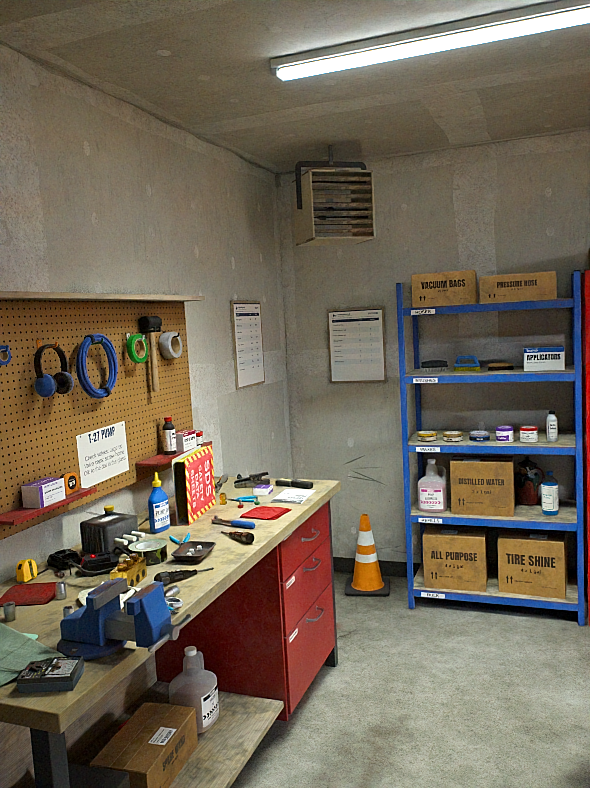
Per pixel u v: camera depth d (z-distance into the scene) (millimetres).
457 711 2879
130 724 2352
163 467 3019
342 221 3652
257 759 2636
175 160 3203
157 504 2572
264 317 4163
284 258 4417
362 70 2625
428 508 3857
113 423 2682
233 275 3767
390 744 2683
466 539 3783
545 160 3810
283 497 2975
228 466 3674
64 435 2413
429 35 2258
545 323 3906
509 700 2938
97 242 2644
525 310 3936
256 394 4034
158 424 2986
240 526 2584
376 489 4375
